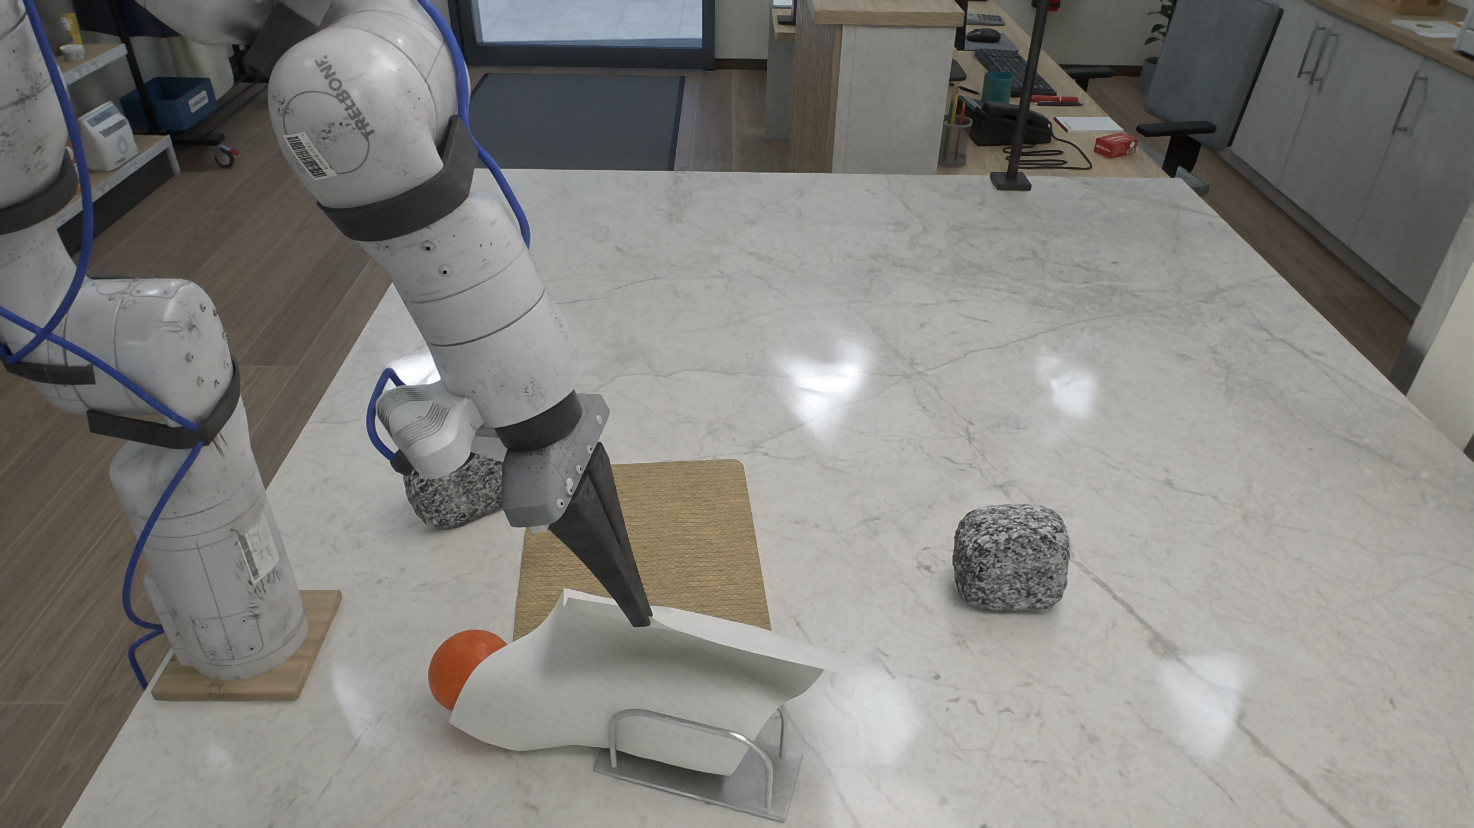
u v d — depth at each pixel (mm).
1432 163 3070
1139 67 5551
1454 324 1174
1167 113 3155
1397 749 768
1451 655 850
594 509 581
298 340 3001
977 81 2851
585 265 1434
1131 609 887
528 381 512
